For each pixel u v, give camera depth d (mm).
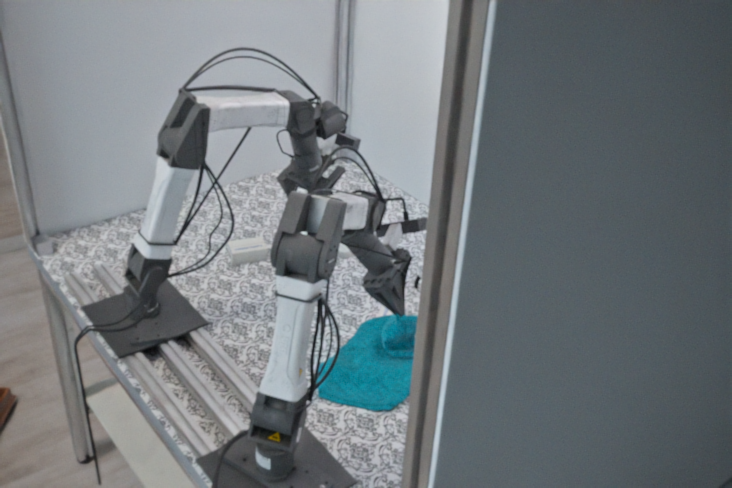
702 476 1348
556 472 971
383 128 2287
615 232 795
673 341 1010
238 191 2251
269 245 2029
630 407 1021
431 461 790
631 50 673
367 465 1444
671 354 1025
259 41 2137
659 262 885
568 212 726
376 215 1508
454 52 597
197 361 1654
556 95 638
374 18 2176
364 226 1469
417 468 829
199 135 1542
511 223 680
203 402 1529
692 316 1011
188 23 1991
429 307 717
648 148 762
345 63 2294
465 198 635
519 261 714
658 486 1231
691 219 886
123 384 1683
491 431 824
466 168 623
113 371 1717
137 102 2003
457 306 686
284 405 1307
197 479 1426
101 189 2050
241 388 1550
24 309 2939
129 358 1607
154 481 2014
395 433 1512
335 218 1264
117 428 2156
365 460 1454
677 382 1082
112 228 2061
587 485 1051
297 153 1749
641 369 988
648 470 1170
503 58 581
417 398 775
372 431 1514
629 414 1030
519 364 797
